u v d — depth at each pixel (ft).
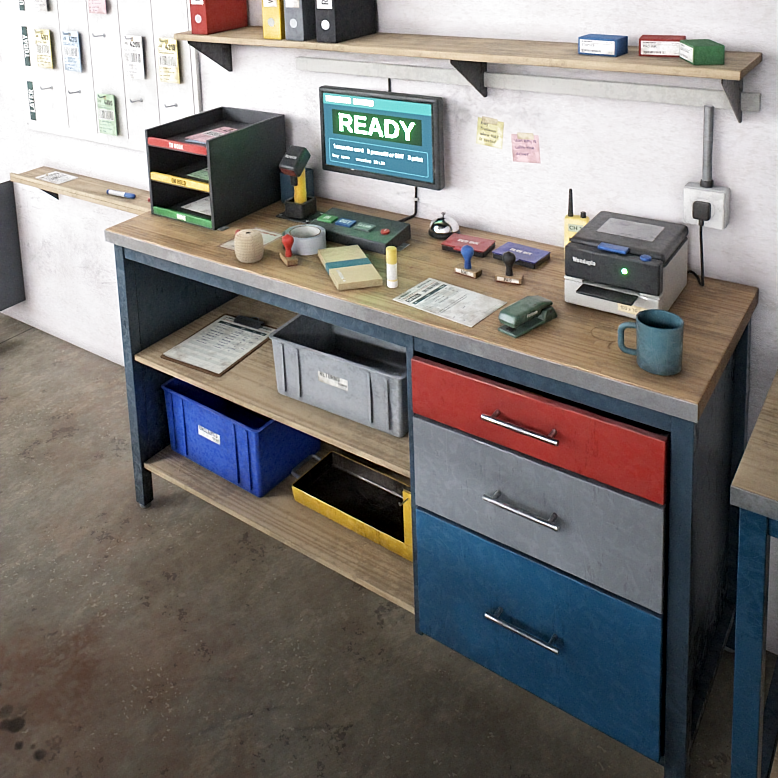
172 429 8.706
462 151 7.743
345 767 5.983
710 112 6.279
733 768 4.741
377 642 6.986
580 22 6.877
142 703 6.559
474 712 6.336
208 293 9.271
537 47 6.797
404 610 7.289
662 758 5.538
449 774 5.895
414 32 7.867
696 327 5.795
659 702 5.393
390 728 6.249
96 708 6.538
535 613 5.870
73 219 11.750
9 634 7.268
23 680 6.817
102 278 11.537
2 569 8.010
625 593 5.423
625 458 5.282
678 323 5.317
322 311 6.777
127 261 8.329
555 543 5.686
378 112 7.919
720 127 6.337
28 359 11.873
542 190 7.310
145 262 8.099
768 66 6.074
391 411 6.888
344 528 7.573
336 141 8.284
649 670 5.401
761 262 6.303
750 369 6.468
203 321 9.084
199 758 6.105
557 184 7.216
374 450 6.765
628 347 5.588
